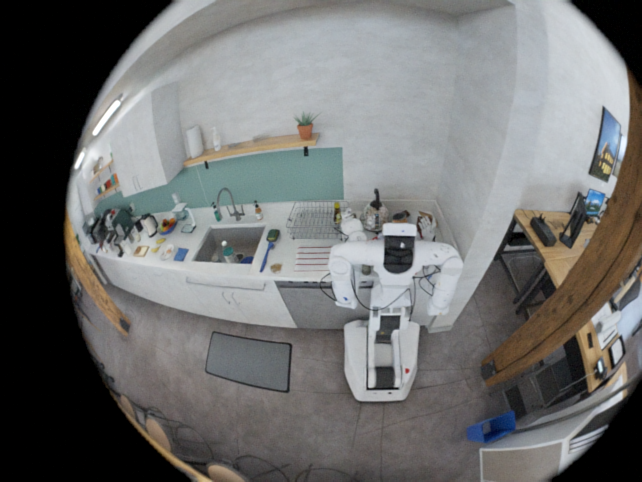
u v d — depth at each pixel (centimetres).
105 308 87.4
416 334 156.0
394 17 87.0
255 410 124.5
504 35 53.9
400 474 88.1
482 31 68.0
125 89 43.8
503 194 100.2
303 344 181.6
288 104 123.9
